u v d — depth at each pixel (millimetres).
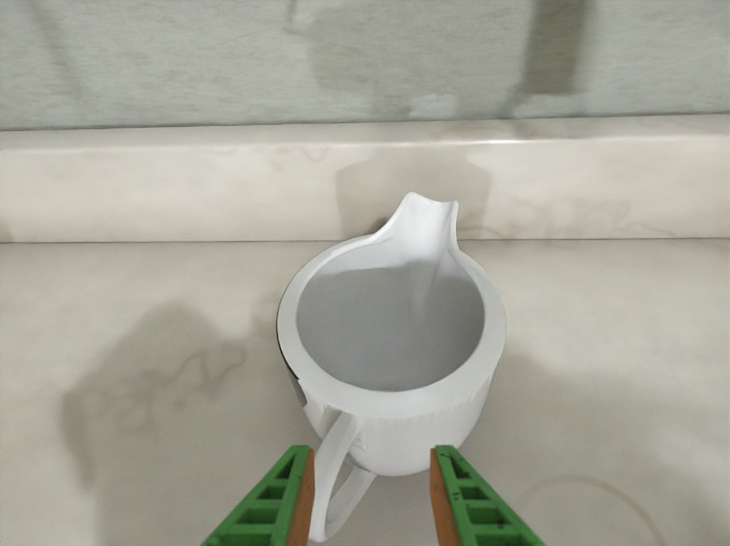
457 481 114
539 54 274
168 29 274
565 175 297
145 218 336
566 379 274
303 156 296
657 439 252
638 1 253
